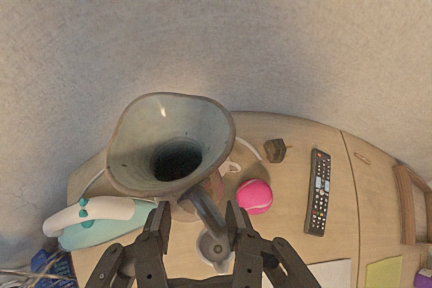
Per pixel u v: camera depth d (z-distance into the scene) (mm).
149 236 72
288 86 114
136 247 67
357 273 379
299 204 292
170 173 127
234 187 266
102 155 179
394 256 379
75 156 129
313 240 323
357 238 336
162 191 52
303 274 79
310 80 84
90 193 207
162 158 82
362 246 346
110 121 107
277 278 99
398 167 238
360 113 130
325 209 279
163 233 85
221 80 101
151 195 51
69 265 697
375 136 195
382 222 332
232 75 90
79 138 91
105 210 144
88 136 105
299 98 147
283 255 83
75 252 242
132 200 190
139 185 53
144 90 75
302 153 253
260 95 152
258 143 238
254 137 232
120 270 70
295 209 295
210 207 82
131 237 265
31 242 274
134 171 55
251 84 117
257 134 229
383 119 108
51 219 100
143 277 55
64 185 191
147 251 67
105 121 98
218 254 283
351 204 304
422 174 242
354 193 295
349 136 233
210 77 90
